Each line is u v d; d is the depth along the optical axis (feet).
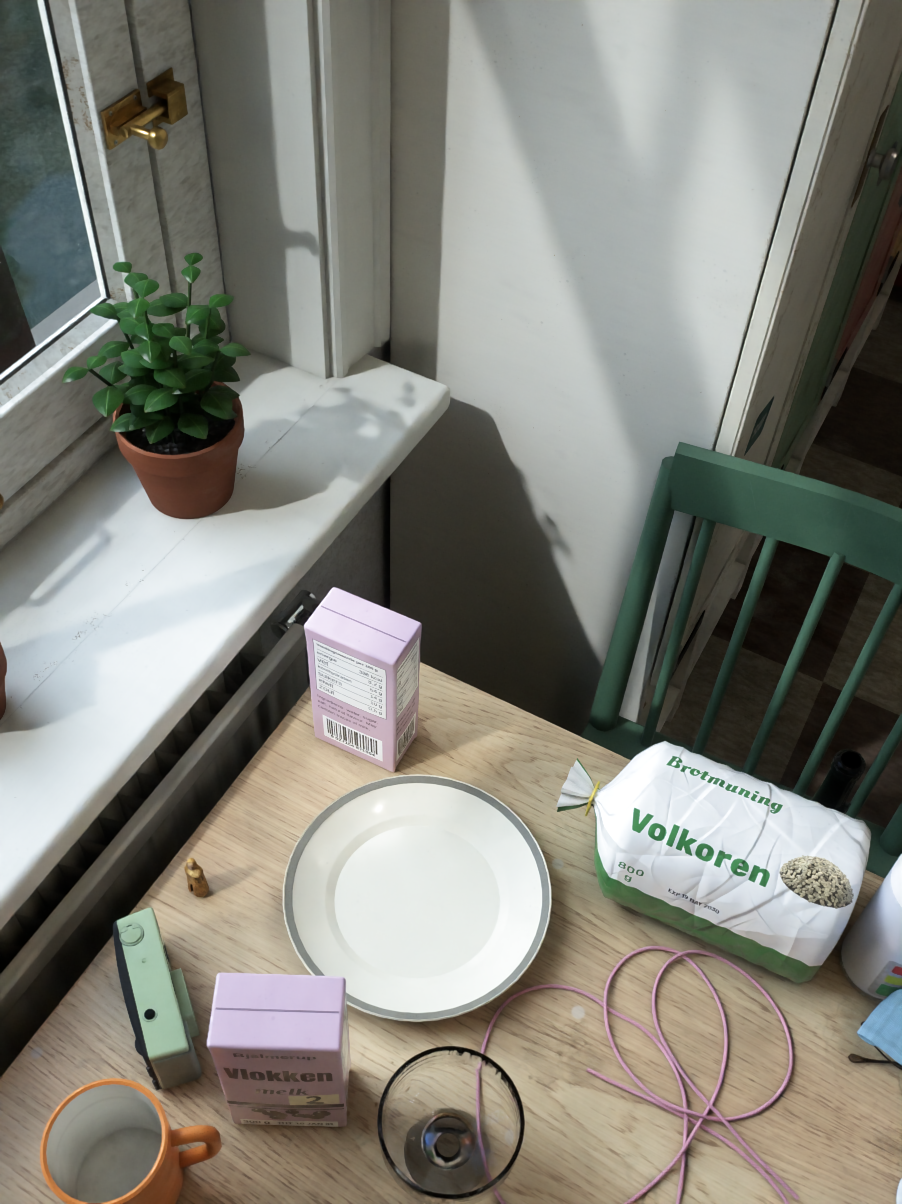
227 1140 2.855
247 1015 2.505
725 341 3.676
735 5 2.991
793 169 3.212
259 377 4.158
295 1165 2.826
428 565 5.184
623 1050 3.037
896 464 8.201
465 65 3.475
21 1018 3.306
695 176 3.357
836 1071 3.025
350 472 3.875
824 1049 3.060
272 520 3.723
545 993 3.124
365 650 3.142
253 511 3.744
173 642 3.399
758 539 7.237
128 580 3.539
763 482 3.874
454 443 4.583
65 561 3.576
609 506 4.403
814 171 3.188
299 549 3.650
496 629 5.255
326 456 3.918
